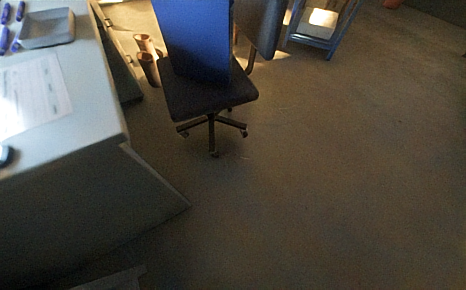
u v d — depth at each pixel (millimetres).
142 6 2201
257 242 830
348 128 1206
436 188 985
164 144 1114
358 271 775
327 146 1124
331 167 1045
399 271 778
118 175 364
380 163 1064
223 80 733
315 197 948
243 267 777
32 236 379
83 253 629
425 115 1281
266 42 590
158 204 626
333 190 970
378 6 2307
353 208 920
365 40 1838
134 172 385
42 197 301
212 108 700
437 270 782
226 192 955
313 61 1622
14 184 229
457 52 1740
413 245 833
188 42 626
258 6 568
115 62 1001
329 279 759
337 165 1053
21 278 524
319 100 1348
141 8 2170
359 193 963
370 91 1412
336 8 2254
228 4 488
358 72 1543
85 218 436
